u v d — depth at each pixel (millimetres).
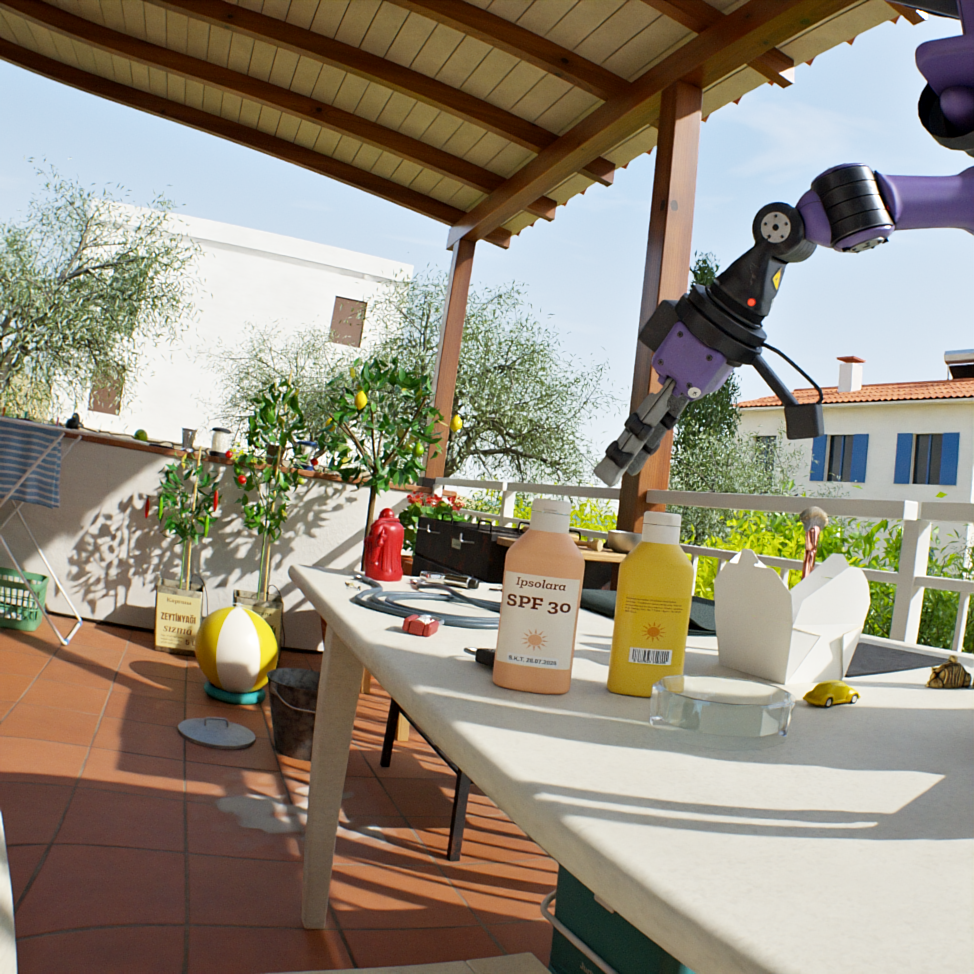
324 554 3740
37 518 3039
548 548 640
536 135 3253
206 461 3482
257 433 3296
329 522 3759
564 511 651
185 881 1230
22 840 1203
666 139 2314
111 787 1544
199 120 3652
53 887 1088
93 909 1055
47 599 3040
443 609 1048
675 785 428
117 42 2891
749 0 2118
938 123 261
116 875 1172
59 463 2746
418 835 1778
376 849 1641
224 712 2430
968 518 1239
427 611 966
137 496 3305
